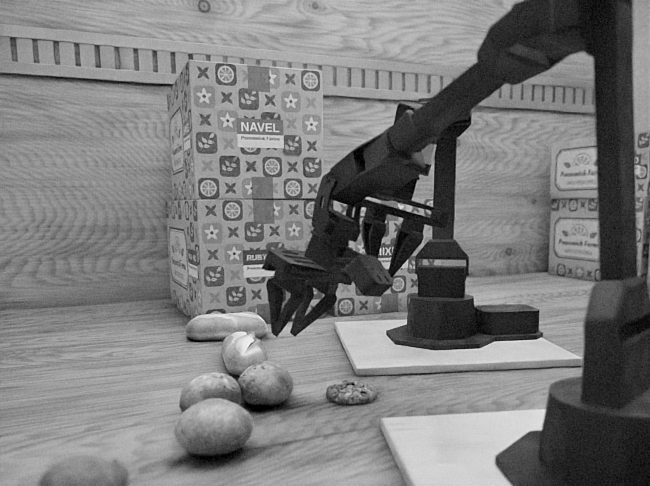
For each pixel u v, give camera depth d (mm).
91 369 1030
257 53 1804
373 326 1289
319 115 1381
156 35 1693
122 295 1754
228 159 1314
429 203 1536
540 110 2271
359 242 1479
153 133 1726
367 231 850
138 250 1754
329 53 1905
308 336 1270
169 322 1437
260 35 1810
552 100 2287
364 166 730
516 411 757
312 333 1300
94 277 1716
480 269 2261
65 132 1635
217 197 1317
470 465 603
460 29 2084
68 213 1665
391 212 826
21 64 1563
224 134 1303
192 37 1733
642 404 534
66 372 1013
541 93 2250
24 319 1494
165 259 1789
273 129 1343
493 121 2192
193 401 747
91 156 1669
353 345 1118
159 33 1696
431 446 651
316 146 1388
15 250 1625
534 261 2361
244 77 1303
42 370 1027
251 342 1007
